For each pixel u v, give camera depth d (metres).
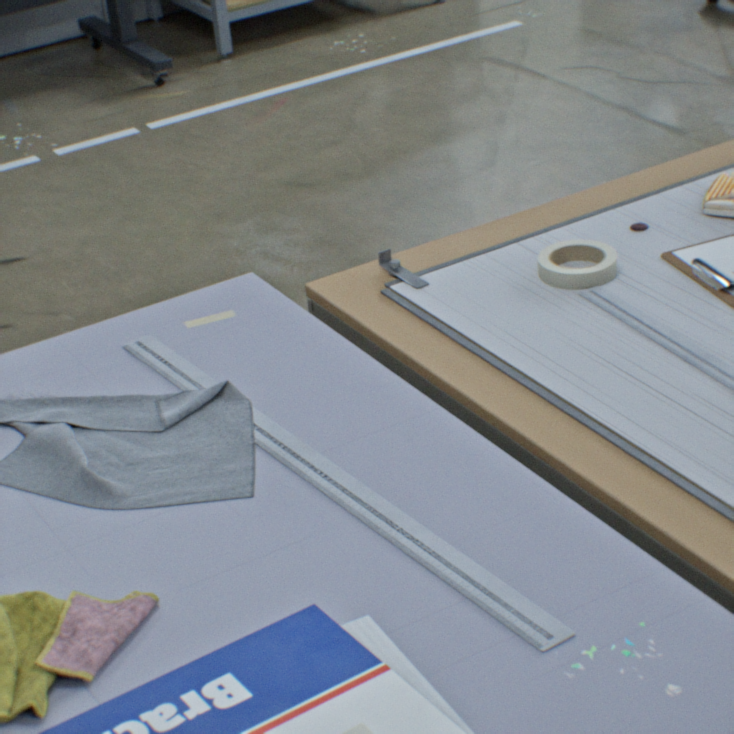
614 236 2.556
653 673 1.684
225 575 1.891
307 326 2.399
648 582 1.814
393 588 1.844
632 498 1.955
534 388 2.183
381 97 5.810
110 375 2.322
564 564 1.855
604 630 1.750
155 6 6.706
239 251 4.814
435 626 1.780
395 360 2.342
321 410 2.190
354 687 1.692
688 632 1.735
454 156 5.292
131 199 5.213
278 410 2.200
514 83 5.817
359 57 6.196
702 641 1.721
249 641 1.771
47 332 4.473
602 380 2.184
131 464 2.112
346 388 2.235
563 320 2.336
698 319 2.305
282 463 2.085
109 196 5.249
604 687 1.672
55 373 2.341
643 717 1.630
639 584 1.812
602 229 2.581
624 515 1.953
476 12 6.541
